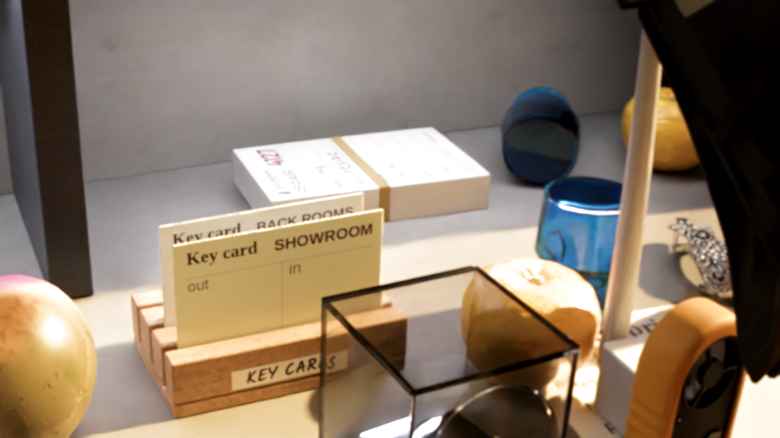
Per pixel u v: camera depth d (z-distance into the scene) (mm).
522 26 824
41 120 584
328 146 762
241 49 778
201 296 514
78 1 734
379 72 812
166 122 788
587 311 499
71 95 582
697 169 763
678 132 727
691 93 304
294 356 526
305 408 525
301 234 515
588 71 857
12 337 451
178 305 513
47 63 571
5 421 453
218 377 519
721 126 256
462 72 829
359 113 823
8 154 769
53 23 563
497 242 672
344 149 755
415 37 807
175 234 522
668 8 275
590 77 860
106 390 548
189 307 515
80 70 755
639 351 483
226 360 516
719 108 261
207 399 523
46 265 628
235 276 515
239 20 768
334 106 815
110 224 725
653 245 657
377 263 534
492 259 652
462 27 812
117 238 705
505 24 820
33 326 457
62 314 470
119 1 741
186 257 503
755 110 252
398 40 804
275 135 813
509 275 515
